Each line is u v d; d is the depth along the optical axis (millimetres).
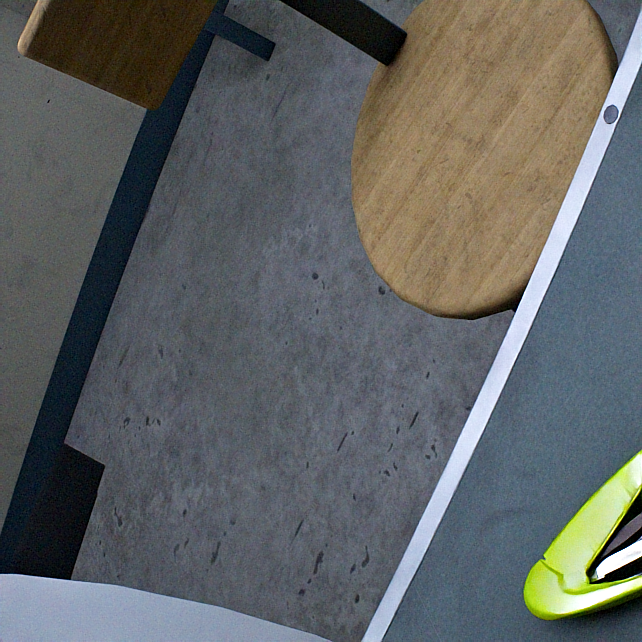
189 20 814
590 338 464
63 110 2005
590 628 431
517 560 471
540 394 480
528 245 801
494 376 504
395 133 949
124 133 2121
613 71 775
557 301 483
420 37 946
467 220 858
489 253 832
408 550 526
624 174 464
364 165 975
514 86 842
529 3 844
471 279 842
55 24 754
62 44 768
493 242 831
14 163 1983
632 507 425
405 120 941
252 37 1923
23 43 752
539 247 792
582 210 480
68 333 2233
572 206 485
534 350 488
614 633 421
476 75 880
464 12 905
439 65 919
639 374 439
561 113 797
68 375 2279
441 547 510
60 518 65
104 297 2257
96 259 2202
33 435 2282
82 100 2024
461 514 504
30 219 2060
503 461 490
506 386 498
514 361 496
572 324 473
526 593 437
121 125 2108
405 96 947
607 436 446
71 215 2121
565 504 457
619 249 459
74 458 72
